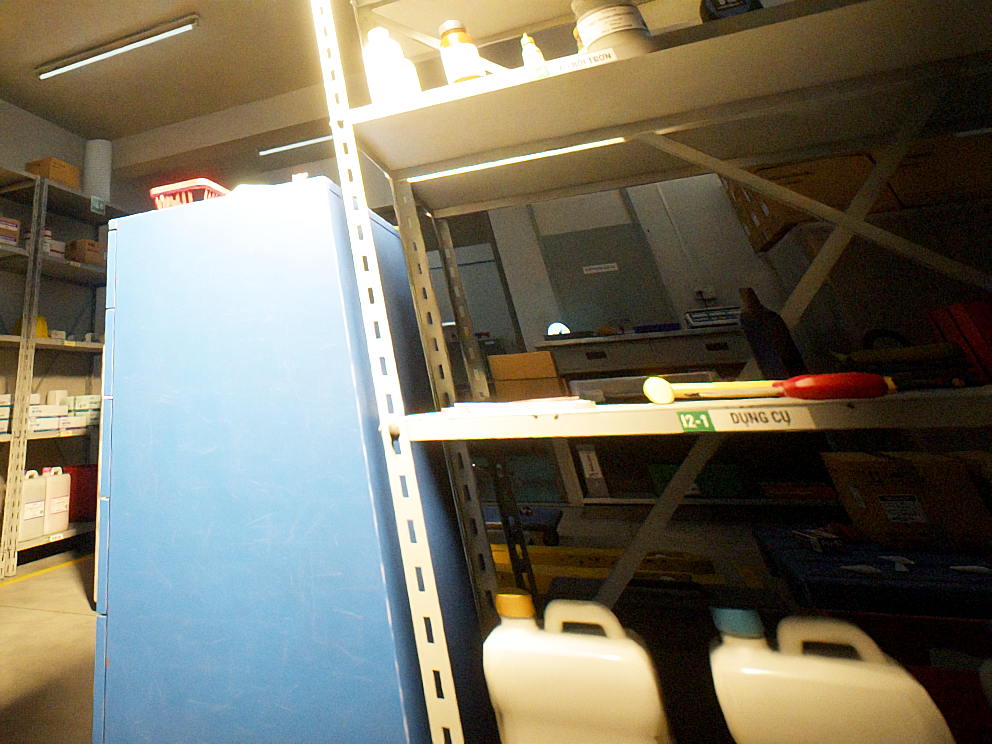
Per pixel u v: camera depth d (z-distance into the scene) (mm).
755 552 2757
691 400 1102
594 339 3948
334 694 852
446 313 9117
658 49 975
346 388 1007
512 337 8601
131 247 1322
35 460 3895
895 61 1101
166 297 1232
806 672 674
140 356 1205
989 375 1100
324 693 858
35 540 3188
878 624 1124
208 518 1023
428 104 1116
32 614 2414
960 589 1676
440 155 1418
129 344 1228
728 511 3408
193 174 6198
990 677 657
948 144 3208
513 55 3982
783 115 1300
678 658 1093
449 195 1701
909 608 1958
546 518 2853
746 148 1473
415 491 881
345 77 4499
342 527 929
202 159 5075
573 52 3813
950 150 3195
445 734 907
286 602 923
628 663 735
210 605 969
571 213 4802
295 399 1037
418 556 848
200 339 1161
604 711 725
